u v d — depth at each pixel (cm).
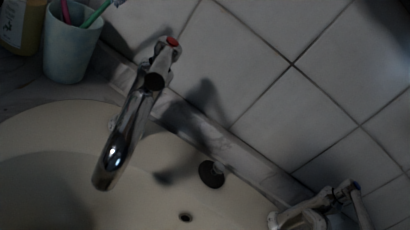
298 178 38.6
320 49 26.0
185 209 29.8
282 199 39.8
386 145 30.9
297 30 25.5
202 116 34.4
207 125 34.1
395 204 37.0
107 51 30.9
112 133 16.5
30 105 23.3
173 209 30.3
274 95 30.9
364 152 32.5
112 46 32.3
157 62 15.5
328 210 26.3
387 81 25.9
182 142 33.4
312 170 36.9
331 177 36.8
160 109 34.4
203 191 29.5
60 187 25.9
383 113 28.4
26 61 26.6
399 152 31.0
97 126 26.2
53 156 21.8
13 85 23.3
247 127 35.0
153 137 30.6
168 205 29.9
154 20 28.7
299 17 24.6
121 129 16.6
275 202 38.9
